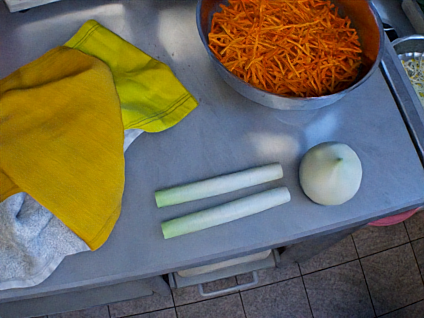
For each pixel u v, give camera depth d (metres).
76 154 0.425
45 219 0.387
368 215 0.453
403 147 0.485
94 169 0.422
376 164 0.476
